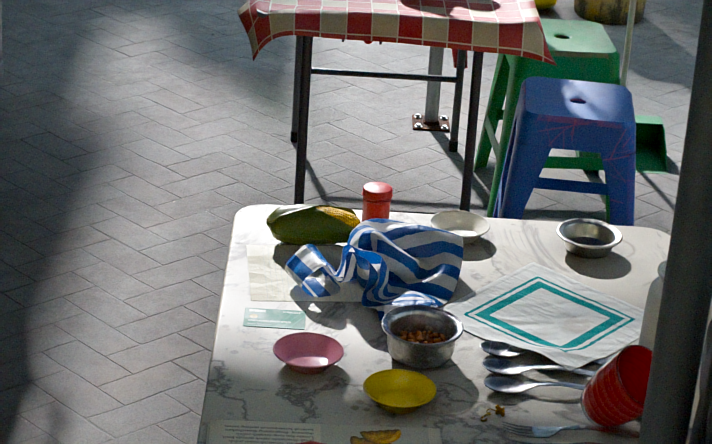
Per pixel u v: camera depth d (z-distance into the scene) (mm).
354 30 3645
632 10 4926
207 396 2204
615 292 2542
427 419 2188
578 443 2138
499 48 3649
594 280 2574
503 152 4510
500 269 2587
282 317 2407
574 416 2216
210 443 2094
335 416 2181
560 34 4570
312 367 2245
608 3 6104
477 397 2245
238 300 2446
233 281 2497
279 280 2508
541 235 2704
